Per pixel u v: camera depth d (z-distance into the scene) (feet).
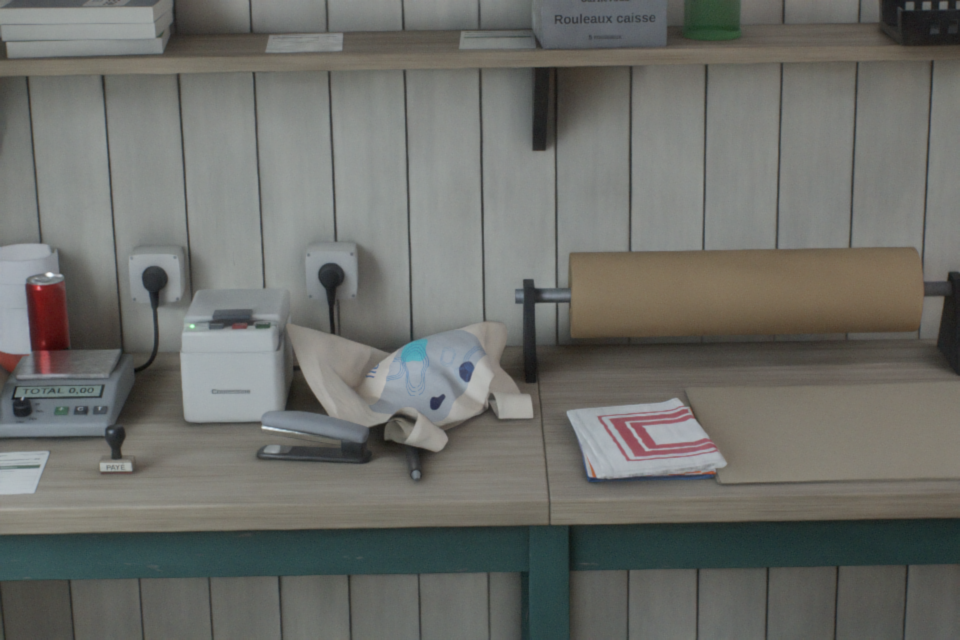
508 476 8.431
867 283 9.475
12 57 9.084
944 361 9.770
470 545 8.347
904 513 8.210
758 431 8.852
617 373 9.678
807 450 8.622
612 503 8.189
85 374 9.207
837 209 9.935
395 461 8.617
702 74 9.733
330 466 8.573
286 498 8.240
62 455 8.750
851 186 9.942
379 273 10.017
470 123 9.796
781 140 9.831
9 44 9.066
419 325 10.098
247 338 8.951
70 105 9.758
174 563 8.362
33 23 9.070
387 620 10.575
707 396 9.301
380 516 8.200
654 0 9.027
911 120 9.806
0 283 9.654
